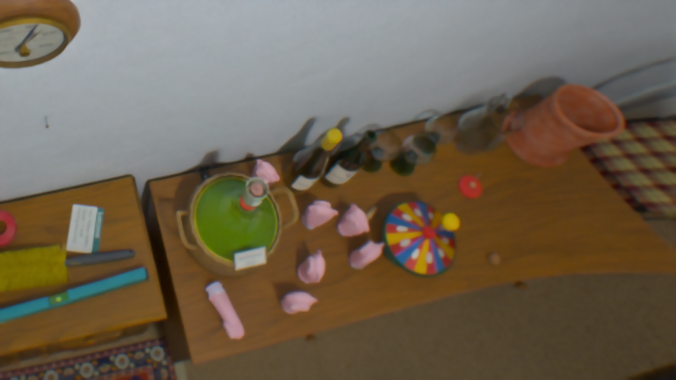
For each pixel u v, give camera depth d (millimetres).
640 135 1669
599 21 1311
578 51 1471
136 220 1411
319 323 1355
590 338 1991
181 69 1044
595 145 1648
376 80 1309
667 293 2082
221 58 1040
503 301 2025
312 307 1375
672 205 1572
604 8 1247
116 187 1455
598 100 1453
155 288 1328
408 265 1320
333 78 1240
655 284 2092
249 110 1296
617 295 2062
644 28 1404
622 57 1585
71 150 1269
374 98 1414
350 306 1375
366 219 1367
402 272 1416
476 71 1422
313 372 1904
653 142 1659
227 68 1082
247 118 1337
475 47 1277
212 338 1340
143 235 1392
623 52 1547
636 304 2055
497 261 1407
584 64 1581
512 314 2006
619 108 1577
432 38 1175
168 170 1550
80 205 1430
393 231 1357
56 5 742
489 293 2037
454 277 1408
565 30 1317
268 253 1304
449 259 1325
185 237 1299
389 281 1405
